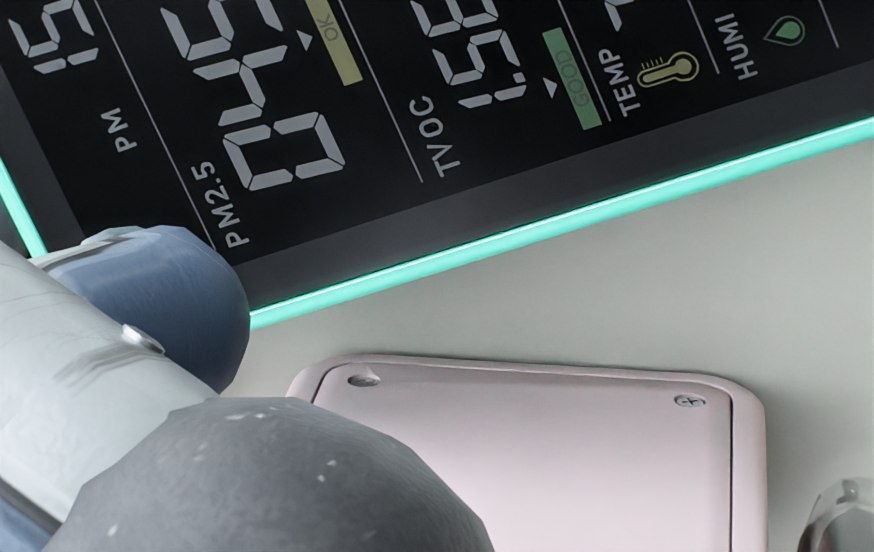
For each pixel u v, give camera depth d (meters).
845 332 0.335
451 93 0.275
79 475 0.079
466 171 0.279
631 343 0.342
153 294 0.135
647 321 0.340
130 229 0.147
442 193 0.281
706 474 0.305
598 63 0.267
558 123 0.272
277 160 0.286
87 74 0.288
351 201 0.285
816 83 0.260
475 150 0.277
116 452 0.080
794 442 0.344
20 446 0.080
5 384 0.081
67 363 0.082
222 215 0.291
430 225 0.283
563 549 0.283
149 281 0.136
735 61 0.262
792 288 0.334
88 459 0.079
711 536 0.287
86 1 0.283
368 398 0.330
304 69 0.279
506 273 0.341
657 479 0.303
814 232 0.330
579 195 0.276
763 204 0.329
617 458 0.310
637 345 0.342
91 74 0.288
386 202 0.284
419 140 0.279
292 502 0.076
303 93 0.280
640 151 0.271
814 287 0.333
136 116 0.289
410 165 0.281
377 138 0.280
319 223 0.288
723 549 0.283
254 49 0.280
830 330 0.336
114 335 0.086
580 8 0.265
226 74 0.282
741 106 0.264
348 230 0.287
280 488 0.077
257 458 0.078
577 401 0.329
